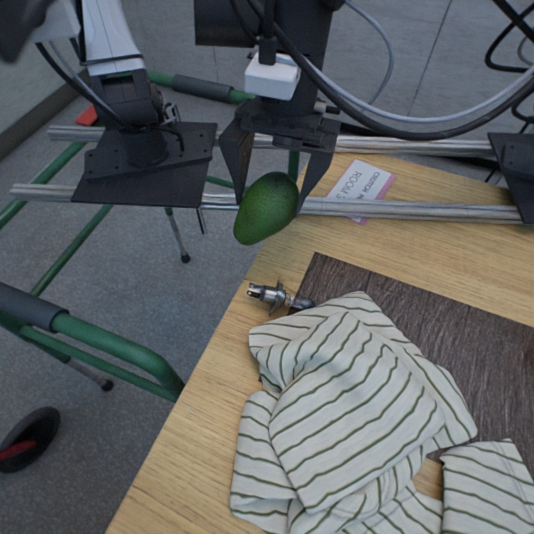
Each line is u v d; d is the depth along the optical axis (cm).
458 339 43.7
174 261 145.9
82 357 71.0
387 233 52.8
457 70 138.7
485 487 34.0
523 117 49.0
